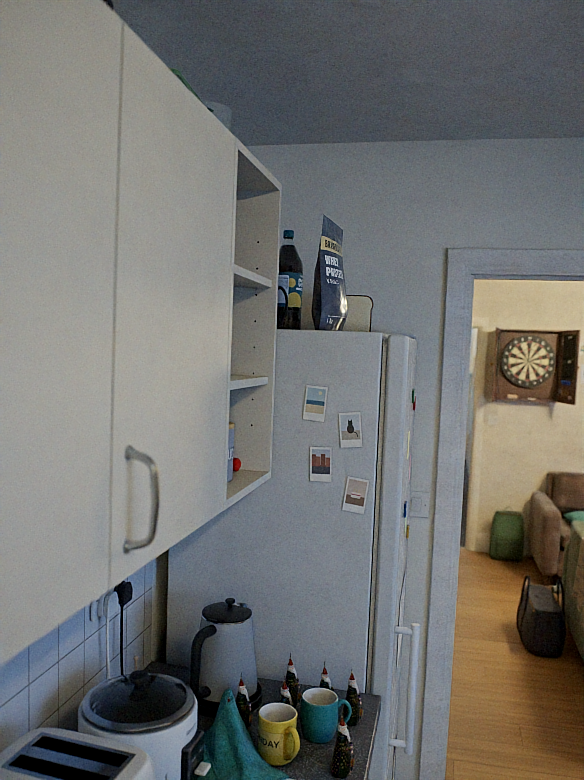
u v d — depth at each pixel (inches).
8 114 24.22
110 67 31.23
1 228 24.24
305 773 51.86
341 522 65.25
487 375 233.98
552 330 224.76
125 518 35.28
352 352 64.17
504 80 65.83
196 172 42.57
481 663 149.80
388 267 87.72
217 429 49.22
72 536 30.15
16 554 26.11
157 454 38.92
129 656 64.71
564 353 221.28
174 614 69.70
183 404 42.48
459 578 207.47
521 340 228.69
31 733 43.32
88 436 31.13
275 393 66.07
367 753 54.81
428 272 86.62
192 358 43.60
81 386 30.30
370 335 63.71
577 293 226.00
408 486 78.99
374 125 80.88
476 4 51.59
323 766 52.85
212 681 59.81
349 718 58.90
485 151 84.27
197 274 43.70
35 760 40.76
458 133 82.46
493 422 233.99
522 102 71.34
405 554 81.03
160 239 37.81
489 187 84.39
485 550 236.43
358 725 58.99
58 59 27.07
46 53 26.25
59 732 43.60
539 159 82.88
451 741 118.60
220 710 54.64
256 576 67.48
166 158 37.99
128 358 34.72
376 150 87.29
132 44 33.21
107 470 33.10
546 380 229.01
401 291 87.51
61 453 28.95
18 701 47.17
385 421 63.88
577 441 228.40
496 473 234.96
